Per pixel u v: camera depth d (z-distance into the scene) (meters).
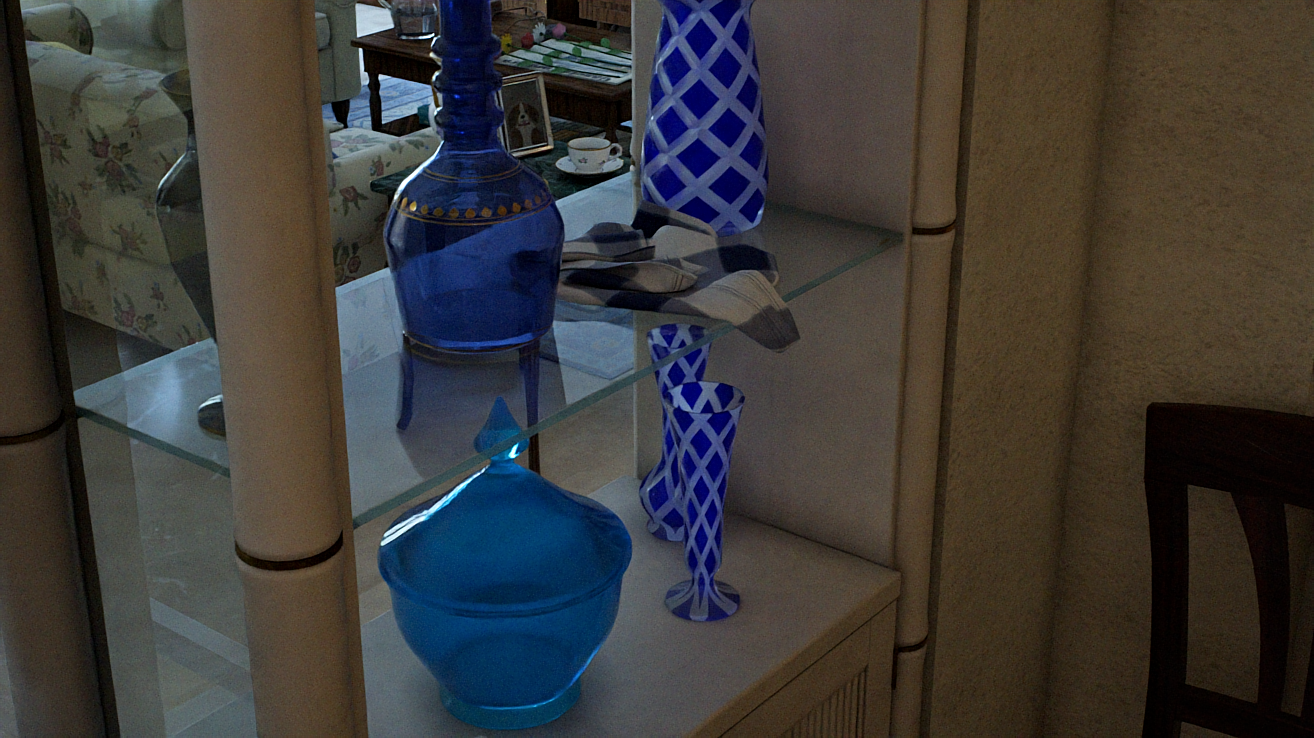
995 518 2.251
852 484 2.100
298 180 1.230
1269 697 2.166
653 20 2.061
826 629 1.988
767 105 2.004
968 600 2.248
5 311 1.467
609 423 4.231
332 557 1.346
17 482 1.523
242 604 3.523
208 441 4.150
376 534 3.767
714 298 1.743
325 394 1.305
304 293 1.259
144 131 4.074
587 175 3.932
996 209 2.046
